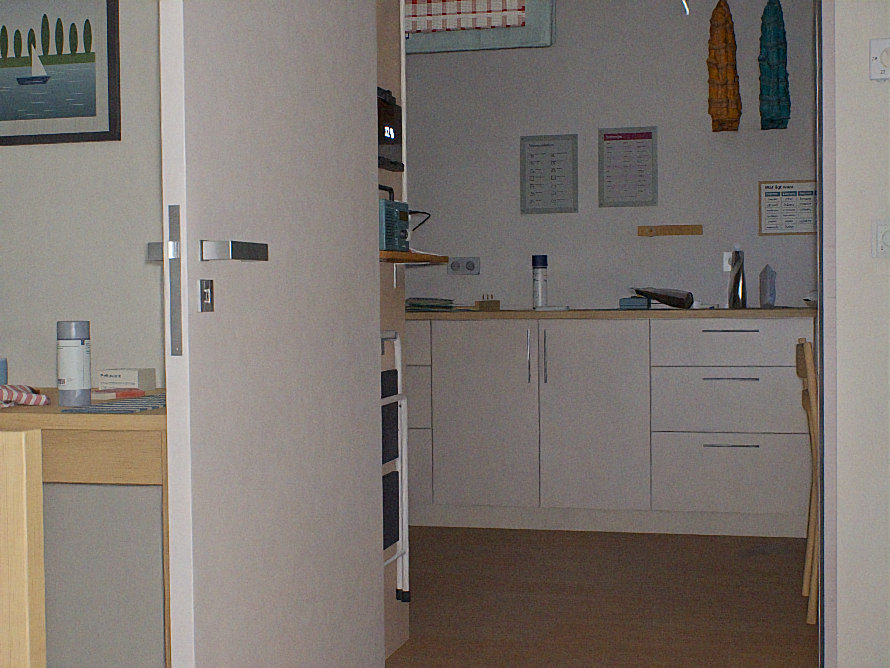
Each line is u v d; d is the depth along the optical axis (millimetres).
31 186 3336
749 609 4192
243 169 2348
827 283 2879
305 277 2641
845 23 2855
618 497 5495
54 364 3335
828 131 2869
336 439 2814
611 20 6020
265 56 2447
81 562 3334
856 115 2855
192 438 2146
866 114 2850
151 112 3251
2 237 3360
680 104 5957
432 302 5712
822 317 2925
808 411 4340
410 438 5703
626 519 5561
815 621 4001
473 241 6205
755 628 3956
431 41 4896
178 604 2152
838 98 2863
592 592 4457
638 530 5551
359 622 2955
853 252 2865
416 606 4288
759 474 5355
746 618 4078
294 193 2585
